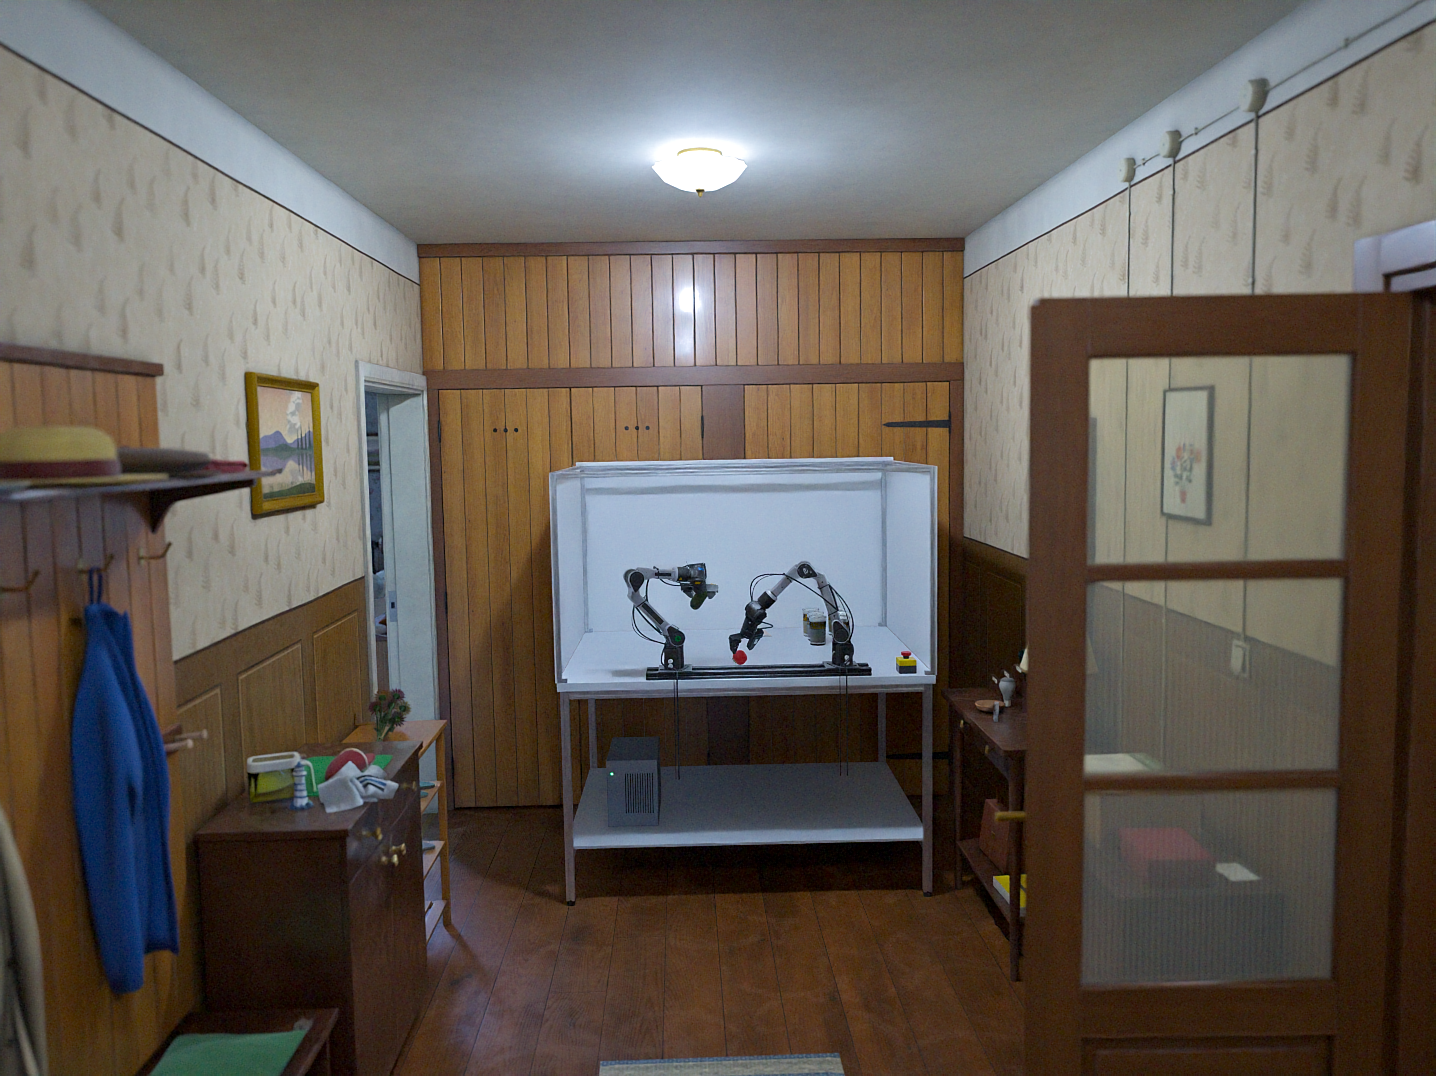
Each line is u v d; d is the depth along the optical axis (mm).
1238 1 2396
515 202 4321
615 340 5288
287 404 3406
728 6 2375
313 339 3693
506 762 5438
